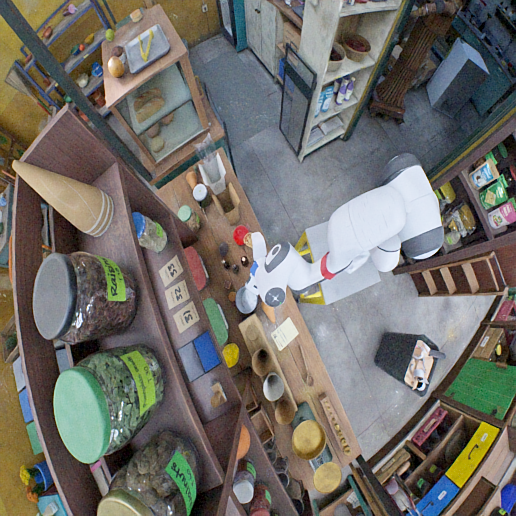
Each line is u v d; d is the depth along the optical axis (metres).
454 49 1.505
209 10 2.235
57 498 0.790
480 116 2.091
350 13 0.784
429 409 1.364
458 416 1.104
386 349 1.495
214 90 2.320
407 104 2.156
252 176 2.036
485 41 1.448
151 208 0.616
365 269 0.974
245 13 1.978
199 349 0.585
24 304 0.196
